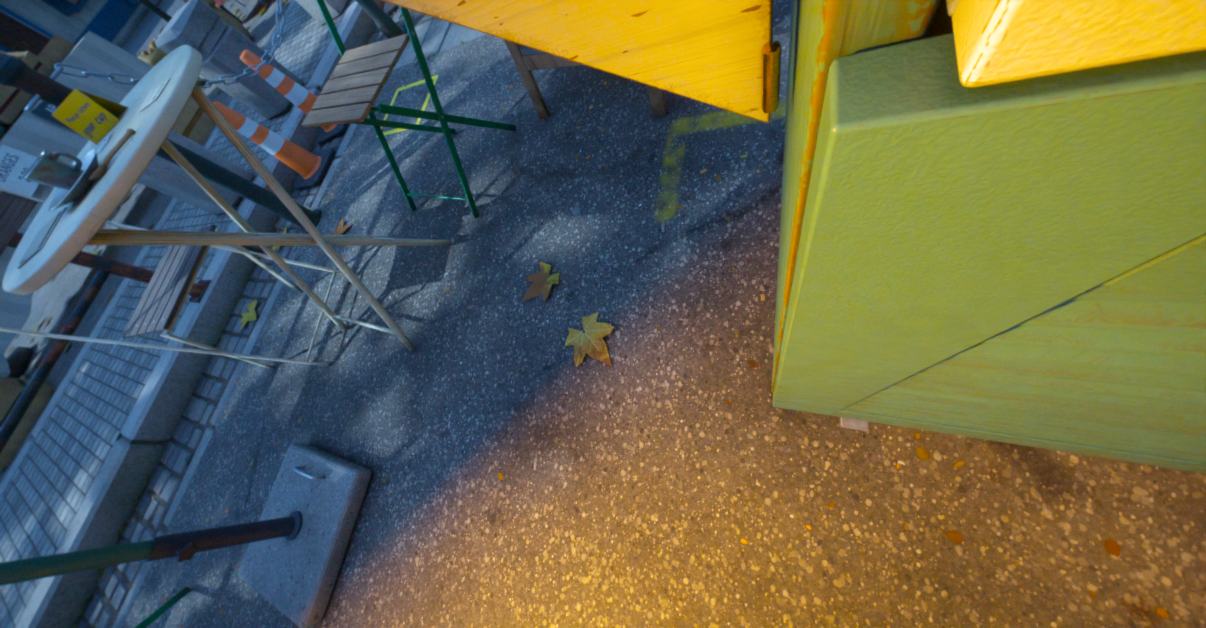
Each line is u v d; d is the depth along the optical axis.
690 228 0.944
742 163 0.946
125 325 2.116
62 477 1.753
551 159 1.257
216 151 2.563
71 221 0.620
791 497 0.669
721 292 0.853
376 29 2.414
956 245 0.088
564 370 0.955
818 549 0.630
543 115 1.337
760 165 0.923
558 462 0.876
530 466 0.902
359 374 1.289
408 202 1.454
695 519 0.720
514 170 1.320
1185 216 0.067
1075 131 0.056
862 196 0.078
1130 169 0.060
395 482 1.059
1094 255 0.082
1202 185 0.060
